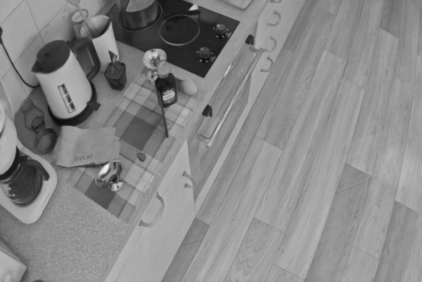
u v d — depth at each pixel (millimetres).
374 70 2373
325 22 2590
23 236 898
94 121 1079
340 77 2330
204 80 1151
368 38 2529
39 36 1068
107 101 1114
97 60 1055
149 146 1036
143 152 1027
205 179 1654
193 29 1255
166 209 1247
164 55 1094
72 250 887
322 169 2007
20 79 1059
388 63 2413
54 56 914
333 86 2291
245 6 1305
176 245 1609
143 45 1220
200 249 1795
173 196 1267
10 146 725
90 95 1081
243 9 1307
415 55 2472
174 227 1449
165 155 1023
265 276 1727
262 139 2099
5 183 803
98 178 950
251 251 1790
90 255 883
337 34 2531
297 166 2016
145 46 1217
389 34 2568
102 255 885
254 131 2123
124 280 1098
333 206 1900
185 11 1303
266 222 1863
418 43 2544
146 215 1072
